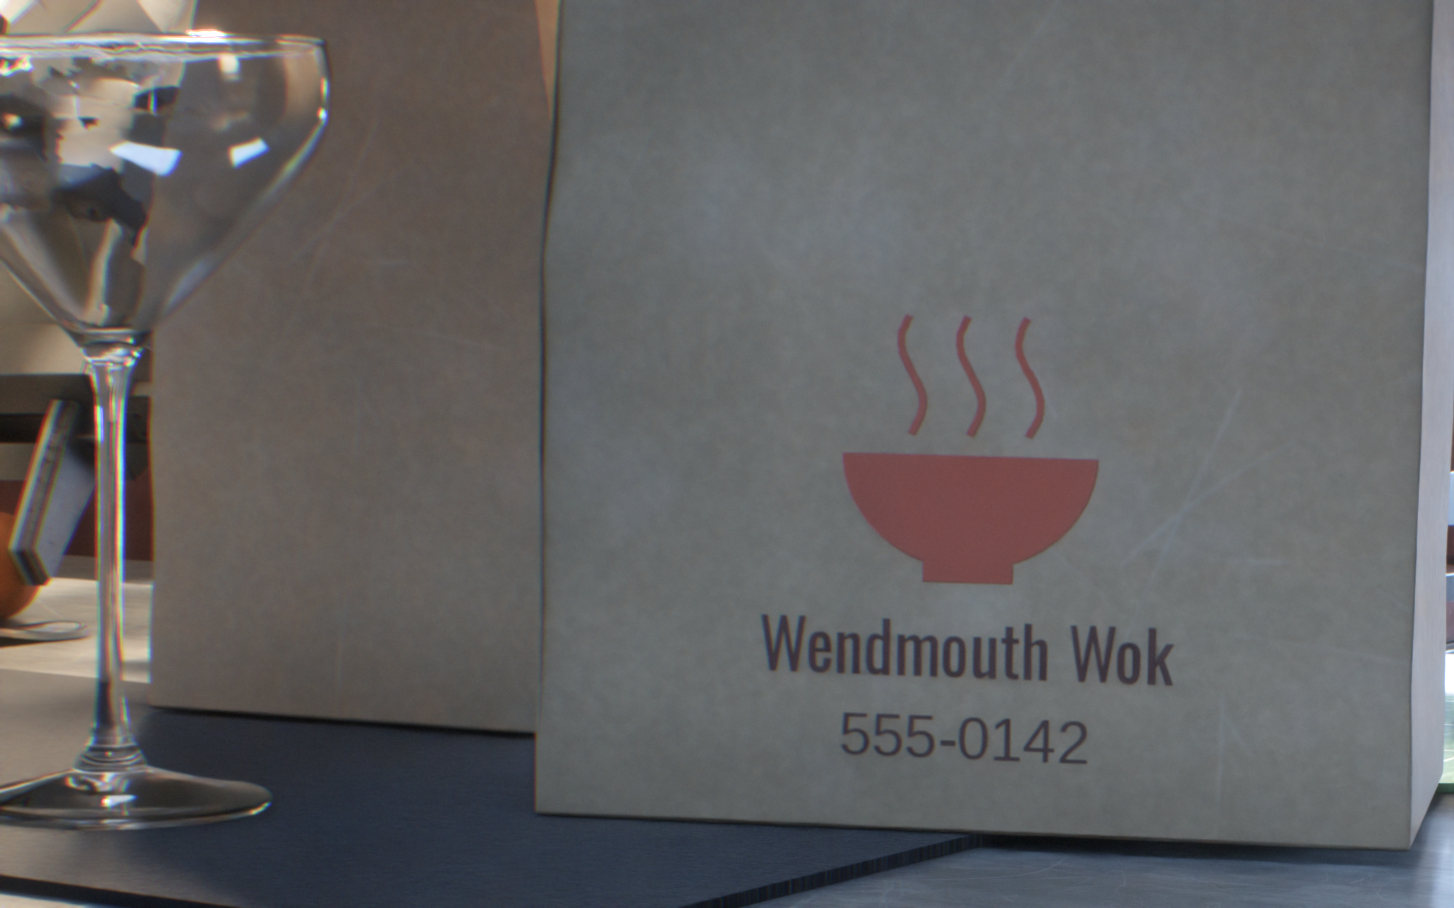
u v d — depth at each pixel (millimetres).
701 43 927
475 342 1068
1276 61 917
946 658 933
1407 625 927
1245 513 925
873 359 924
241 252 1085
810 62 923
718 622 938
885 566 932
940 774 939
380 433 1082
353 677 1086
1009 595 930
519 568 1070
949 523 928
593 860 891
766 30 925
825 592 934
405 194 1075
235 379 1089
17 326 1365
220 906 823
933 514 928
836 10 923
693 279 926
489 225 1063
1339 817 933
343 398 1084
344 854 888
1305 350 918
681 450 933
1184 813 936
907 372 924
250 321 1087
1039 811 938
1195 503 924
